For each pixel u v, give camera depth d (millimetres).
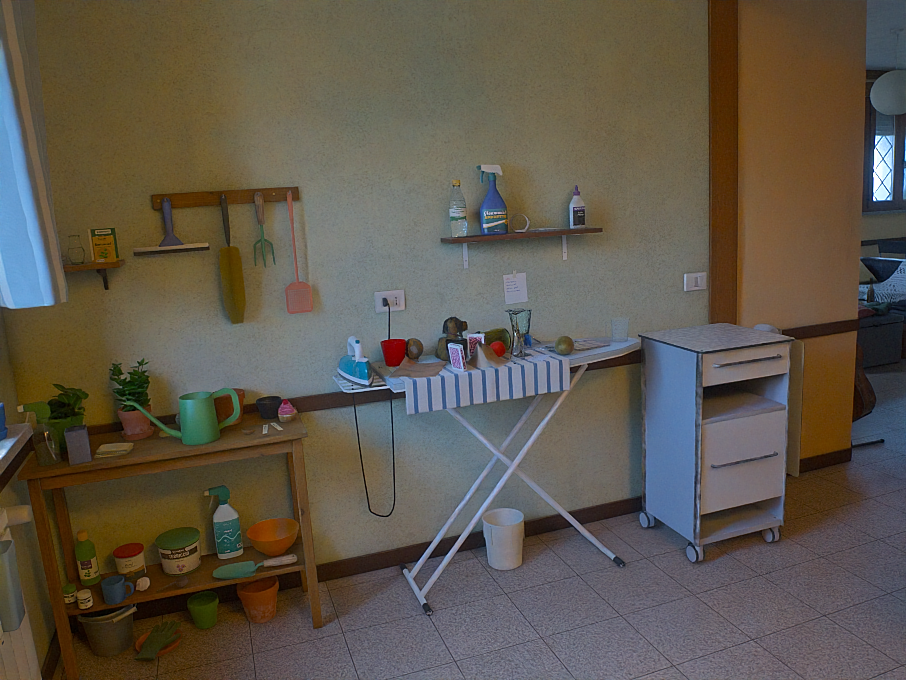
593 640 2357
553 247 2952
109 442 2365
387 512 2895
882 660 2138
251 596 2519
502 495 3060
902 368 5483
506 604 2605
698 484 2710
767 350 2714
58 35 2244
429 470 2927
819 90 3282
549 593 2661
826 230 3427
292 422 2483
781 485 2851
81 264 2269
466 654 2325
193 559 2477
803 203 3353
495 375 2492
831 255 3463
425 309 2811
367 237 2689
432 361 2684
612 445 3207
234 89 2450
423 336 2826
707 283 3239
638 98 2973
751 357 2695
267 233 2565
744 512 2966
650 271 3127
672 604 2534
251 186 2521
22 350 2357
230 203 2492
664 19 2955
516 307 2940
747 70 3131
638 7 2907
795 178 3314
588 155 2938
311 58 2518
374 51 2586
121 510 2547
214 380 2585
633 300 3121
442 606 2617
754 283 3329
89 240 2317
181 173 2437
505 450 3029
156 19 2332
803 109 3268
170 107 2391
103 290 2413
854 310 3573
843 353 3594
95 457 2213
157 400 2530
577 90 2876
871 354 5526
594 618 2482
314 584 2482
